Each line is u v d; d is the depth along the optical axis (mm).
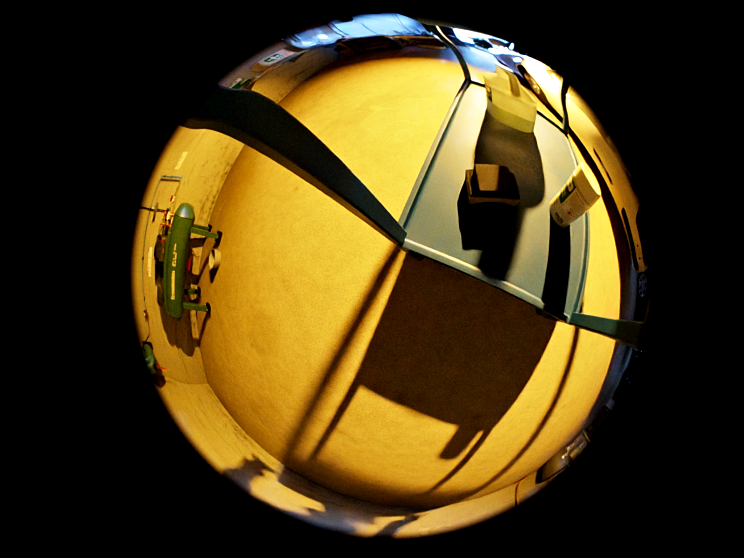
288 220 786
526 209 340
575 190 184
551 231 322
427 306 622
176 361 538
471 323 584
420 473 564
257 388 819
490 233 361
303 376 728
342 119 765
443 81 642
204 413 512
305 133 100
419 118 663
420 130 659
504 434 498
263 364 798
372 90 744
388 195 675
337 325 695
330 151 130
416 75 686
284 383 758
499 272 353
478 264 365
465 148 379
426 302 624
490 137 362
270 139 79
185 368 737
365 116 731
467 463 515
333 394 689
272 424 797
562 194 243
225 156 932
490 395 544
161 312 409
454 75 624
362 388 660
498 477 399
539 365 503
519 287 340
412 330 629
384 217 265
